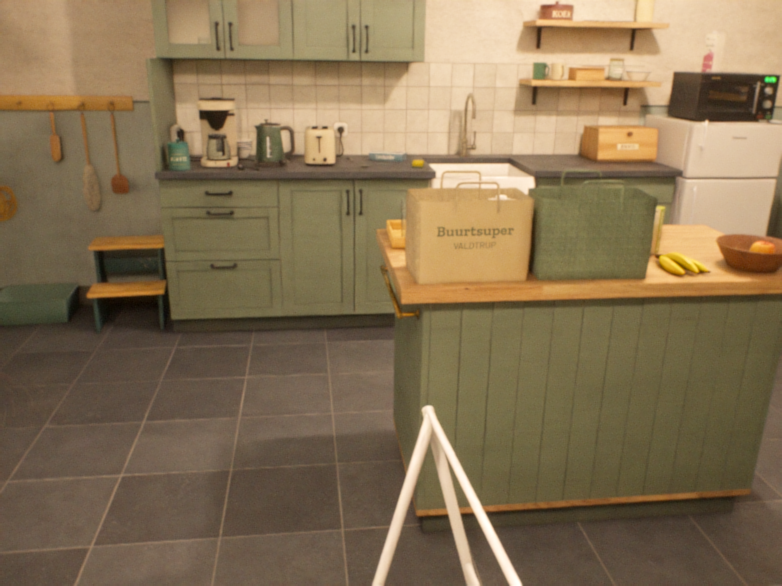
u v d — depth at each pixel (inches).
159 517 94.21
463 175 166.08
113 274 169.40
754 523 95.15
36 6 148.59
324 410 122.83
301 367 139.21
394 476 104.19
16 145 157.11
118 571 84.42
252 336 153.76
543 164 157.76
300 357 143.70
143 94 156.94
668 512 96.16
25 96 153.40
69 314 160.12
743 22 168.51
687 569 86.42
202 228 145.90
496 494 90.15
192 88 157.50
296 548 88.84
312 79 160.09
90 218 164.38
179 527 92.32
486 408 85.84
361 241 150.80
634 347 85.56
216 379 133.55
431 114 166.03
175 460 107.22
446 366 83.18
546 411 86.99
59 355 142.63
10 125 155.60
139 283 157.31
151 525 92.61
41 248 165.23
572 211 78.97
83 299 169.77
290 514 95.29
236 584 82.71
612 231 80.22
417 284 79.21
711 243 98.70
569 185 152.54
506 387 85.15
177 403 124.33
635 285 81.05
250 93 159.38
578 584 83.66
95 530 91.47
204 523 93.18
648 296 81.74
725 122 154.55
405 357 96.11
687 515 96.56
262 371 137.19
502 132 169.63
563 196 85.86
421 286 78.56
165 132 145.97
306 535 91.24
